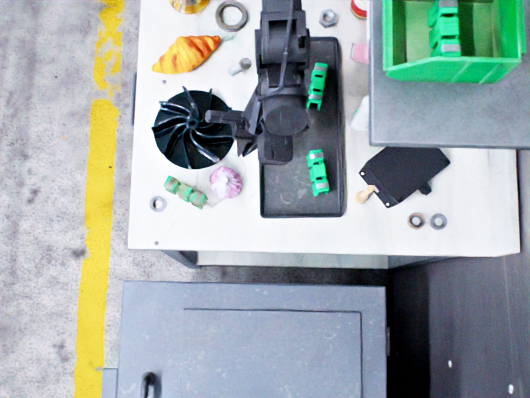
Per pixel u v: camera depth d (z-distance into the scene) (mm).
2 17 2186
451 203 1196
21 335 2022
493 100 801
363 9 1209
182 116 1171
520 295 1101
